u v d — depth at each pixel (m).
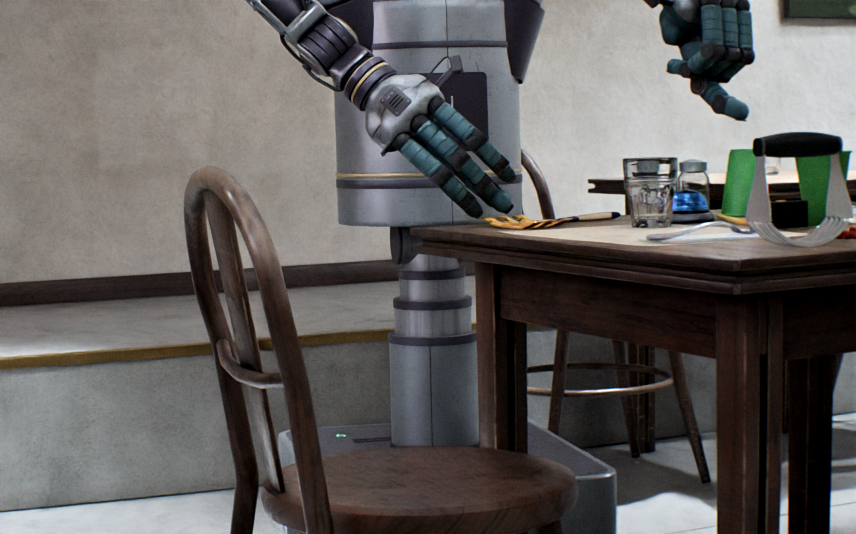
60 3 5.090
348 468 2.101
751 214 1.851
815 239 1.855
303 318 4.490
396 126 2.378
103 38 5.141
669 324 1.959
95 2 5.128
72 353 3.883
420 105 2.377
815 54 6.080
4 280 5.063
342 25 2.473
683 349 1.933
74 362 3.873
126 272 5.196
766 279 1.735
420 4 2.831
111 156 5.165
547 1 5.672
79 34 5.115
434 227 2.432
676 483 3.884
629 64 5.795
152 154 5.210
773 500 1.830
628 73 5.795
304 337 4.069
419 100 2.377
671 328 1.955
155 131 5.211
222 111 5.284
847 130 6.145
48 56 5.084
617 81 5.780
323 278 5.408
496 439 2.374
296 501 1.911
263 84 5.328
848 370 4.661
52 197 5.105
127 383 3.922
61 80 5.101
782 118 6.035
